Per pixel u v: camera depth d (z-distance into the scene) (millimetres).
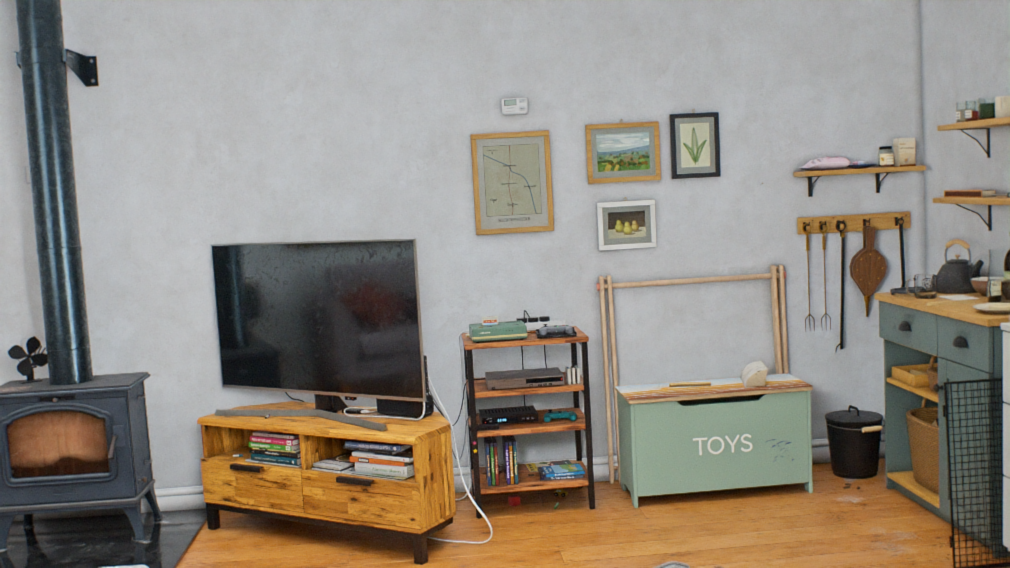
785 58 4948
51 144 4391
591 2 4849
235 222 4801
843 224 5024
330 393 4444
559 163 4902
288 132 4786
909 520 4224
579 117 4891
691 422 4593
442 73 4821
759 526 4269
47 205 4405
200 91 4737
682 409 4584
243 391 4871
